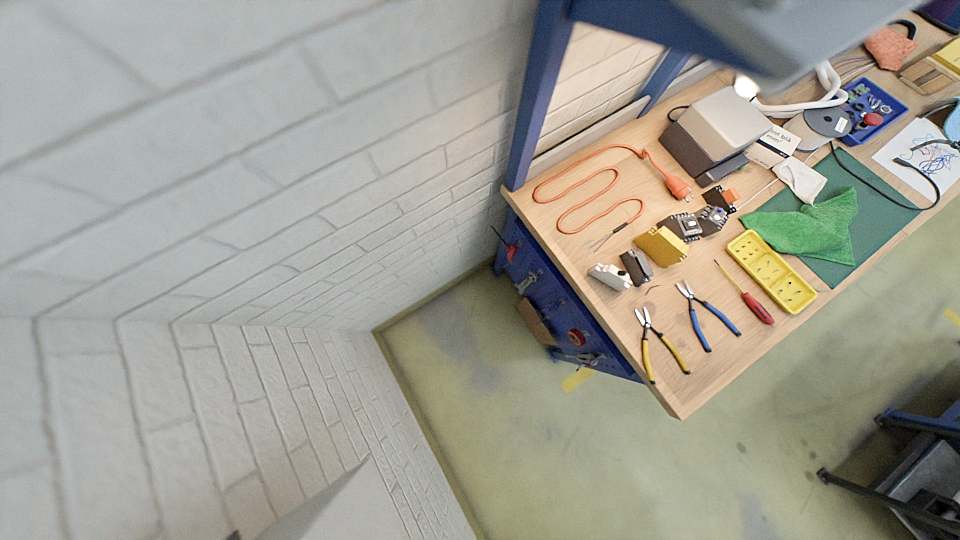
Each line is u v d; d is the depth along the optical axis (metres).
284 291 0.601
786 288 0.624
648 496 1.255
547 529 1.226
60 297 0.327
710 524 1.222
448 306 1.520
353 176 0.426
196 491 0.378
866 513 1.226
